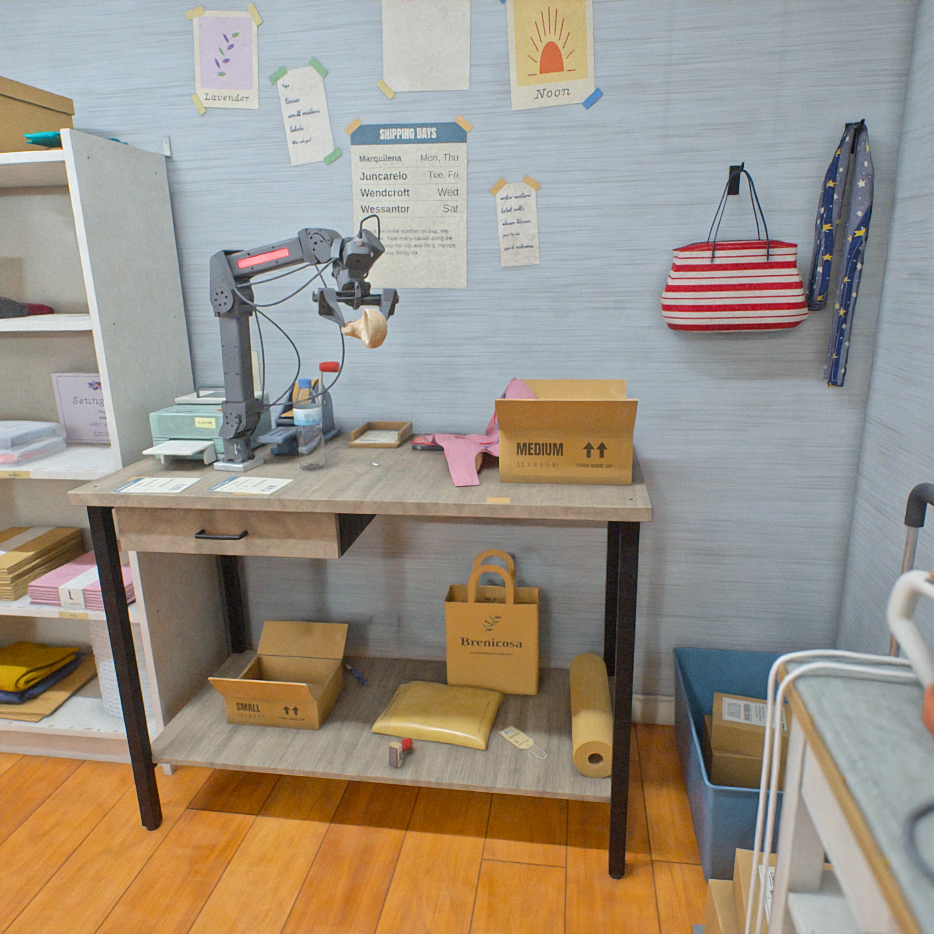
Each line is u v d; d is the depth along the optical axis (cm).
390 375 194.8
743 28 160.8
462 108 174.0
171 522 149.4
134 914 150.6
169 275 187.5
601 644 206.8
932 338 145.5
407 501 137.1
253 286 193.9
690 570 196.8
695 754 162.8
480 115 173.8
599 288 180.4
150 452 159.5
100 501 147.4
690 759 171.7
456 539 204.8
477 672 192.2
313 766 166.0
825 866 127.4
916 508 112.2
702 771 150.2
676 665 190.6
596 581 201.8
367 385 196.5
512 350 187.9
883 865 53.1
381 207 183.0
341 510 139.7
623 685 143.4
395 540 207.8
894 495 161.5
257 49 177.3
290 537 146.1
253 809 179.6
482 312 186.5
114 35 181.8
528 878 157.3
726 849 150.4
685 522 193.3
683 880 155.8
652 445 189.1
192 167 187.7
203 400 178.2
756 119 165.2
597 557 199.8
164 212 184.7
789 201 168.7
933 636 142.9
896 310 162.3
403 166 179.5
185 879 159.1
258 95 180.3
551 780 159.6
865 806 57.3
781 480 186.4
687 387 183.7
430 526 205.0
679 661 199.8
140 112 185.9
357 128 178.8
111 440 168.0
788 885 82.6
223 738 176.9
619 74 166.9
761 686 197.7
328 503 139.7
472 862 161.9
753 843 148.9
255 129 182.7
